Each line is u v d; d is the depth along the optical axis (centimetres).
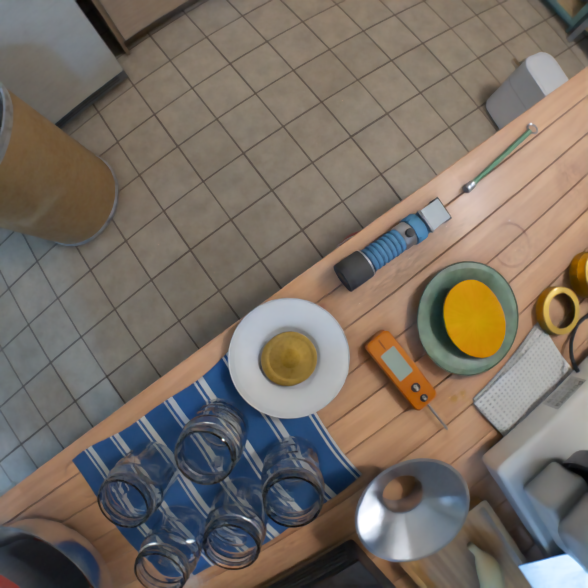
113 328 132.0
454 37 137.2
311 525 41.5
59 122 129.0
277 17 137.2
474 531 40.8
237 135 134.9
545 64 102.9
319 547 41.4
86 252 133.0
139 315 132.2
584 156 43.5
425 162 134.7
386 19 137.5
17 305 132.2
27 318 131.9
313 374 41.4
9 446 129.7
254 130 135.0
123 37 122.4
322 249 133.4
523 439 37.1
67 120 131.3
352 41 136.8
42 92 104.9
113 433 41.9
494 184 43.3
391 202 134.1
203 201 133.9
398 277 42.8
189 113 135.2
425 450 42.0
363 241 42.9
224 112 135.3
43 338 131.7
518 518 41.5
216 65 136.1
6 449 129.7
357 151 134.8
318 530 41.5
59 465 41.7
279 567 41.3
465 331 39.6
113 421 42.0
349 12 137.4
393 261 42.8
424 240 42.9
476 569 38.8
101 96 135.6
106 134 134.9
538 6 138.6
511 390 41.5
